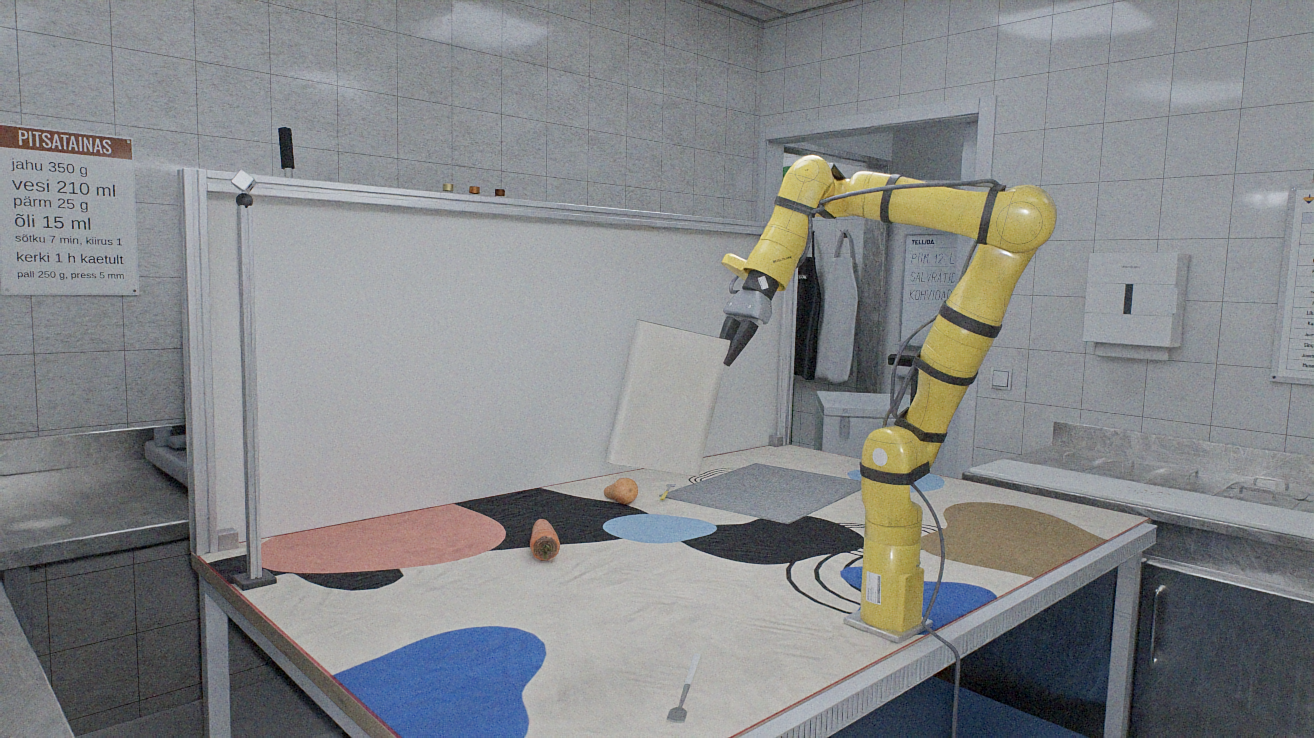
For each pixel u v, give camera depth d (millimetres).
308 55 2557
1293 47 2530
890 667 1285
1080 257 3000
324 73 2595
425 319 2022
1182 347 2785
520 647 1315
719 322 2724
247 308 1493
